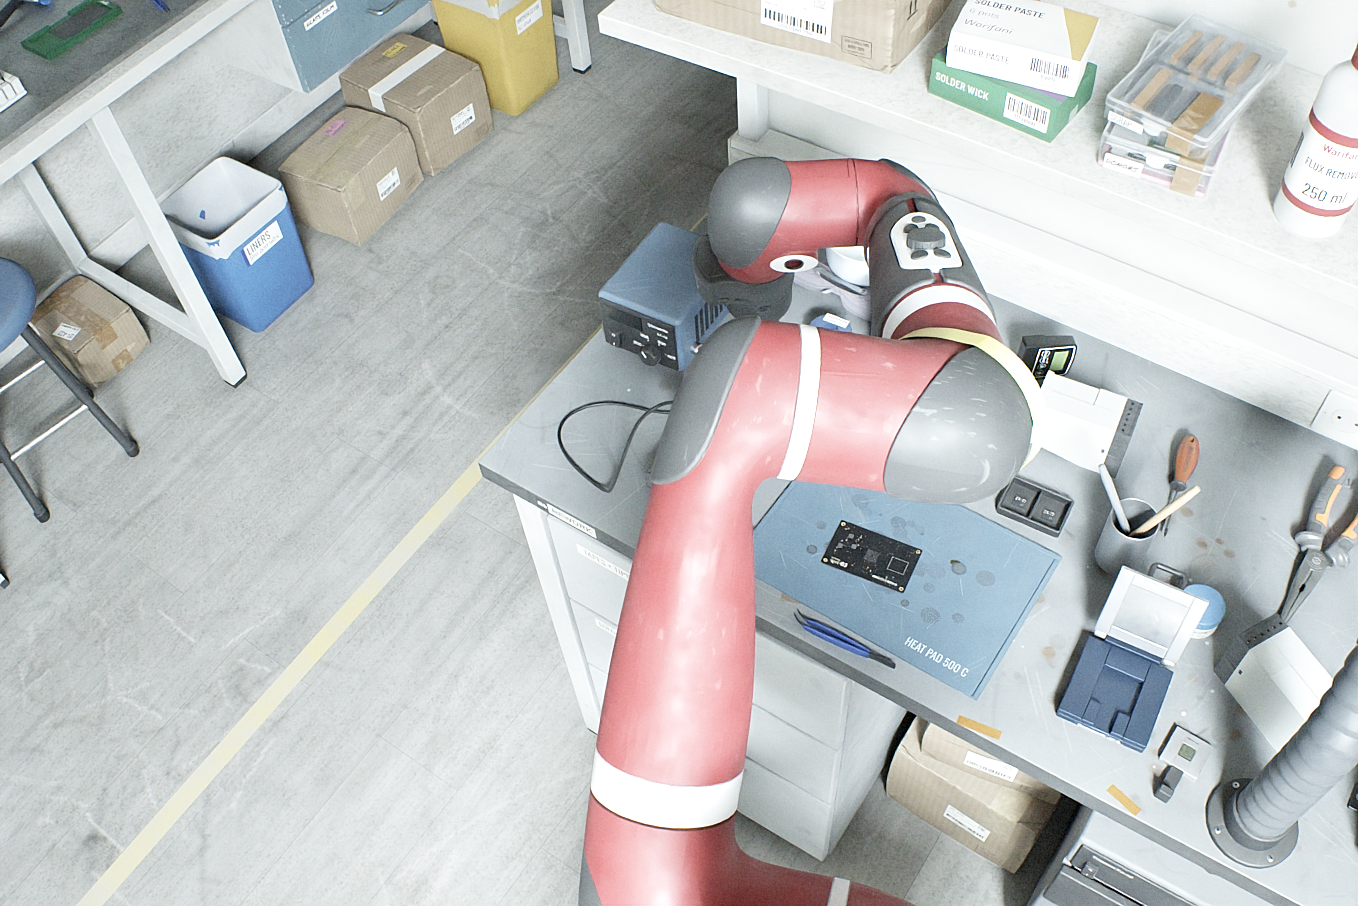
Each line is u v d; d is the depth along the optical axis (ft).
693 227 8.951
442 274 8.828
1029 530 4.162
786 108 4.990
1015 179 4.552
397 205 9.288
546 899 6.016
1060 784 3.643
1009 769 5.357
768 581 4.098
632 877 2.575
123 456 7.981
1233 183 3.219
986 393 2.442
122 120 8.627
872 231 3.356
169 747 6.644
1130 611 3.677
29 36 6.576
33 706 6.847
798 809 5.461
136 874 6.191
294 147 9.917
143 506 7.708
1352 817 3.454
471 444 7.839
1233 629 3.871
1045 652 3.875
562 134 9.741
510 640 6.945
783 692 4.549
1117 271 4.483
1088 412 4.139
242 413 8.140
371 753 6.562
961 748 5.408
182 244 8.091
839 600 4.035
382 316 8.608
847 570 4.099
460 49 9.635
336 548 7.410
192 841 6.294
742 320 2.505
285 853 6.232
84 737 6.707
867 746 5.302
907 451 2.433
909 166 4.827
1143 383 4.525
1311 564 3.942
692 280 4.563
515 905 6.005
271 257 8.305
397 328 8.524
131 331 8.391
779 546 4.180
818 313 4.845
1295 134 3.336
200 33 6.621
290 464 7.839
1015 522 4.186
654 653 2.508
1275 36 3.513
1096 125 3.398
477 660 6.879
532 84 9.875
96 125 6.370
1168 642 3.665
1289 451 4.289
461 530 7.433
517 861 6.147
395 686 6.807
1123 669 3.746
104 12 6.612
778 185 3.538
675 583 2.473
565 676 6.784
